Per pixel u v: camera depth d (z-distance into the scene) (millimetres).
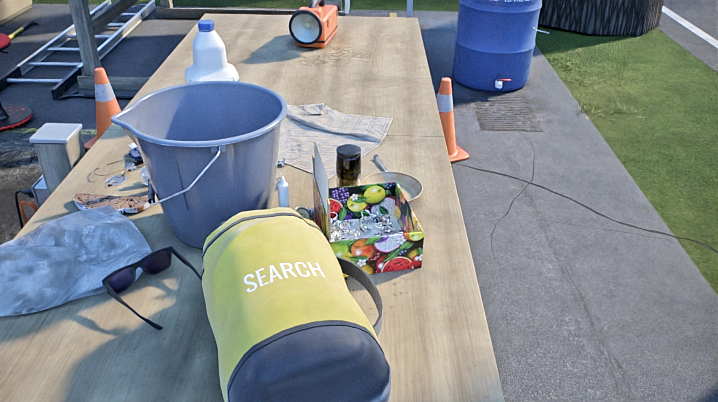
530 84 4661
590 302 2557
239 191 1186
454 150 3619
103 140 1703
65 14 6101
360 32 2593
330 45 2440
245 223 1002
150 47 5275
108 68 4825
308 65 2240
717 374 2233
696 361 2285
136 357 1024
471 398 962
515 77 4465
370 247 1186
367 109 1909
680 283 2671
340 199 1349
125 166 1579
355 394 820
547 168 3538
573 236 2962
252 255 933
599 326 2437
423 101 1970
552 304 2543
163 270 1216
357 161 1361
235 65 2229
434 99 1985
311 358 766
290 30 2323
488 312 2497
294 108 1891
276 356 765
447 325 1100
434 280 1206
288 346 772
